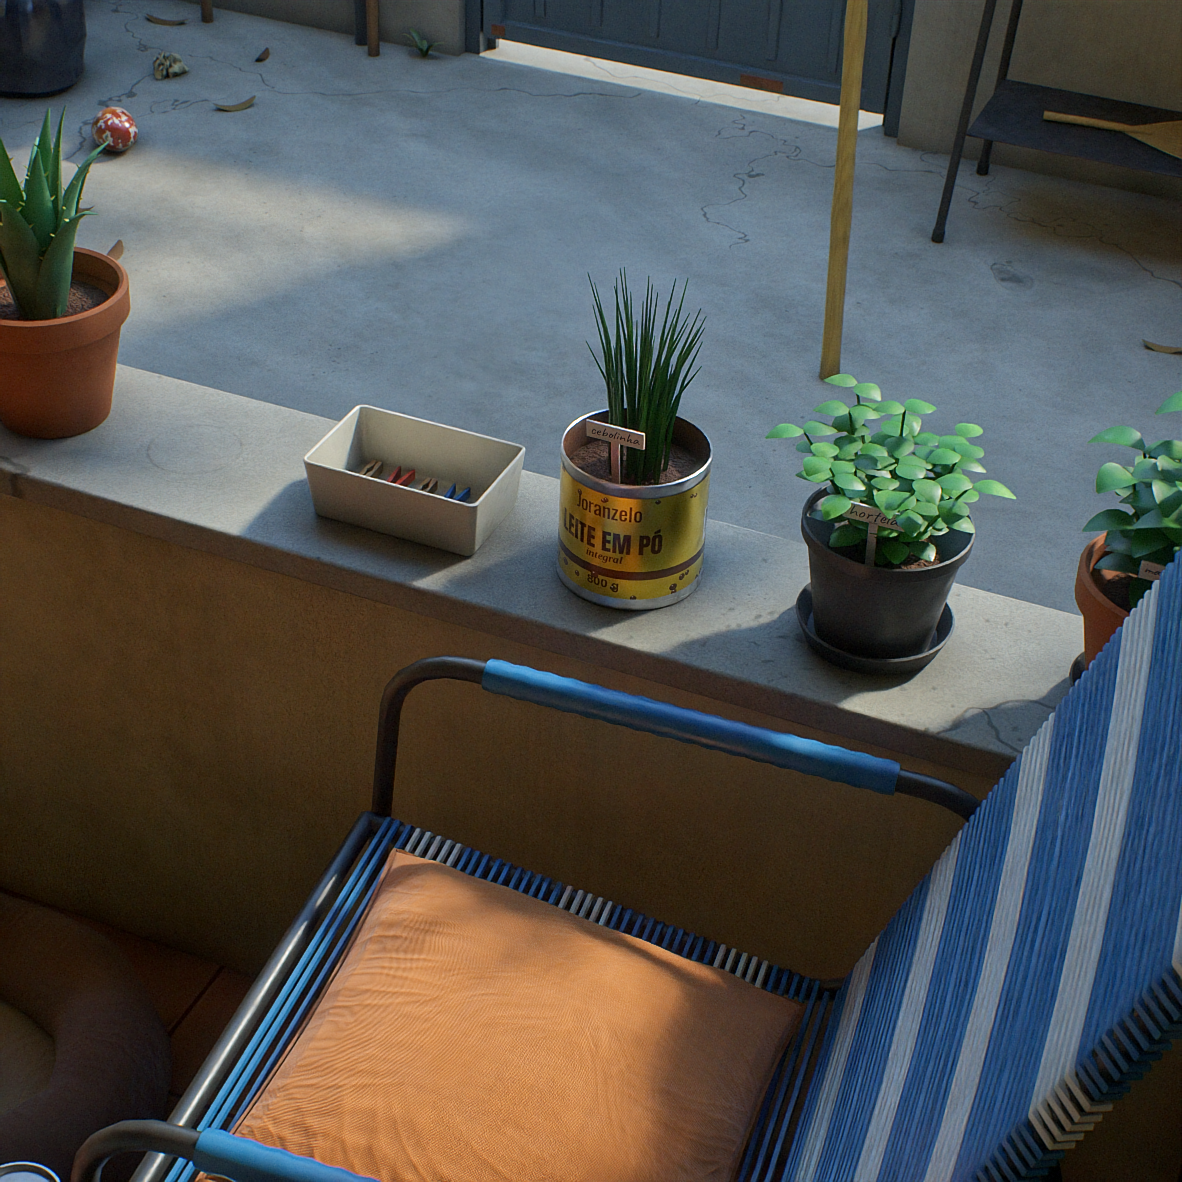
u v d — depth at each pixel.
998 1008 1.264
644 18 4.191
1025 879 1.371
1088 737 1.396
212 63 4.262
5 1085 2.025
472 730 1.887
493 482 1.883
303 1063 1.504
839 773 1.616
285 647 1.925
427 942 1.587
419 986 1.549
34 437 1.943
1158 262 3.697
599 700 1.656
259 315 3.401
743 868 1.847
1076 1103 1.060
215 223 3.667
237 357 3.286
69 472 1.899
